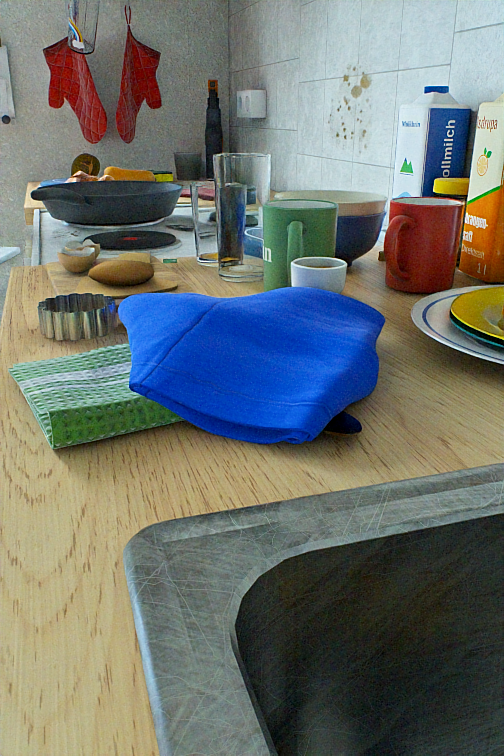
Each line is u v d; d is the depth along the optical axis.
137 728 0.205
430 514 0.313
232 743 0.198
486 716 0.363
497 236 0.726
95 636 0.242
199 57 1.902
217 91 1.842
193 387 0.405
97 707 0.213
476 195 0.751
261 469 0.356
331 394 0.391
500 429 0.403
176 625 0.243
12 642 0.239
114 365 0.474
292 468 0.358
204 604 0.254
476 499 0.325
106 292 0.659
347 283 0.752
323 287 0.556
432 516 0.311
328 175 1.335
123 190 1.362
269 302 0.497
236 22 1.813
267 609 0.285
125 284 0.678
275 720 0.305
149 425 0.393
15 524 0.307
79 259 0.736
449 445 0.383
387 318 0.623
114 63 1.841
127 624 0.247
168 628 0.240
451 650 0.338
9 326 0.595
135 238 1.024
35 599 0.260
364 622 0.313
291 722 0.315
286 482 0.344
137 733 0.204
